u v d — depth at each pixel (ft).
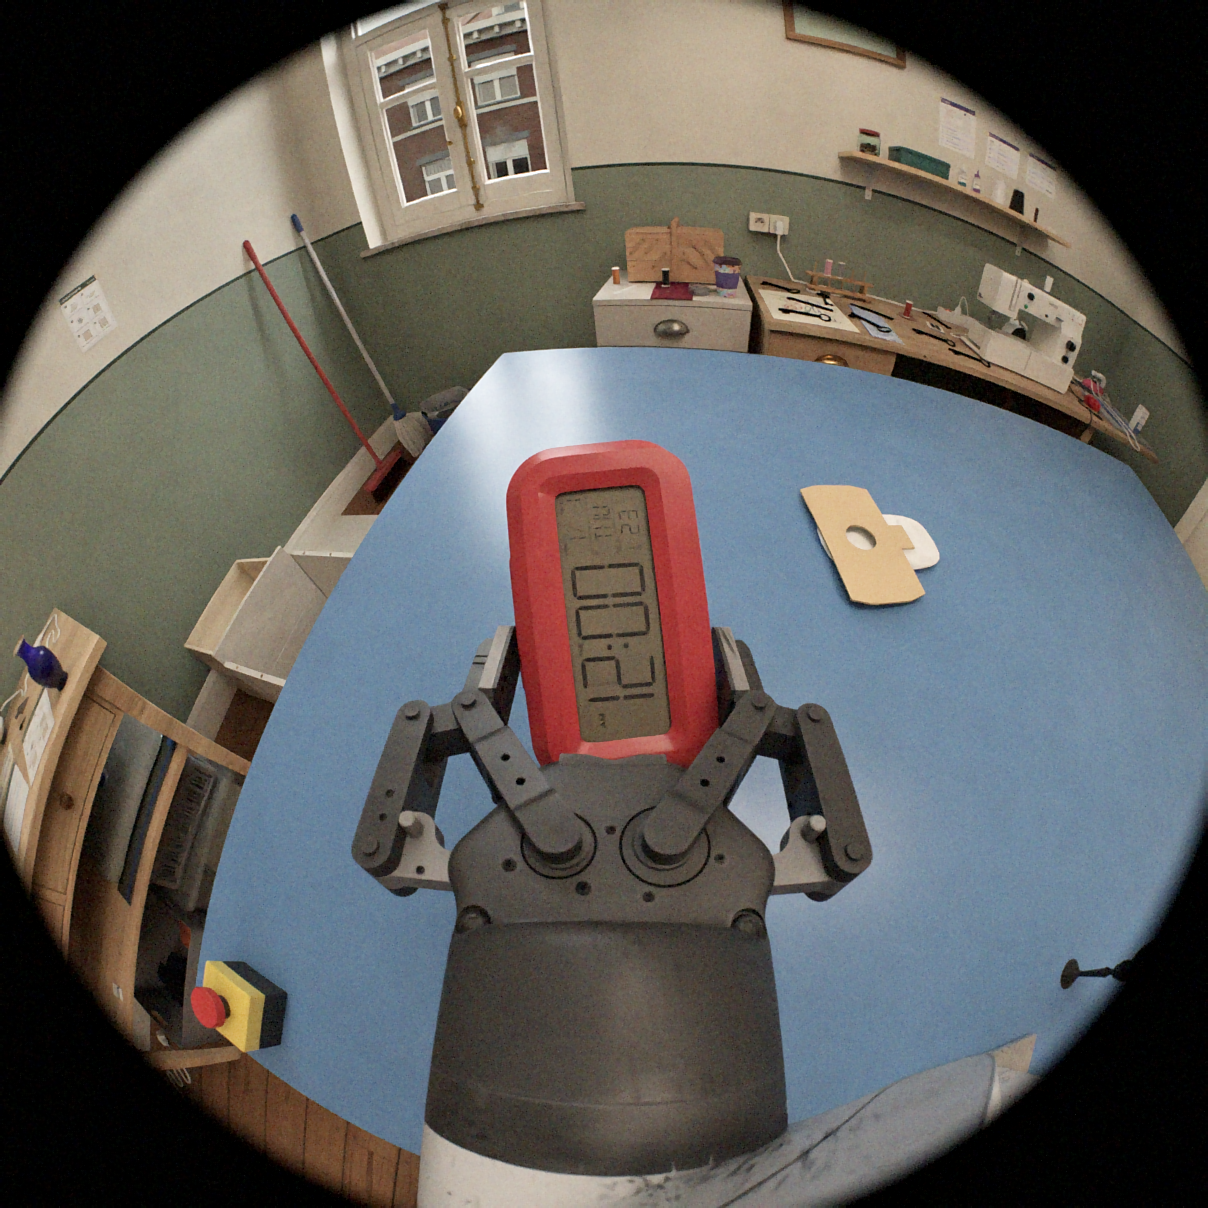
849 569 1.433
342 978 0.815
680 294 3.335
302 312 4.060
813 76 1.661
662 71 2.025
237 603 3.891
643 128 2.682
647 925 0.205
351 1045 0.686
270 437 4.215
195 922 2.125
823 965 0.784
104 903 1.316
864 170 2.457
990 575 1.416
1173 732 0.771
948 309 3.298
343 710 1.330
